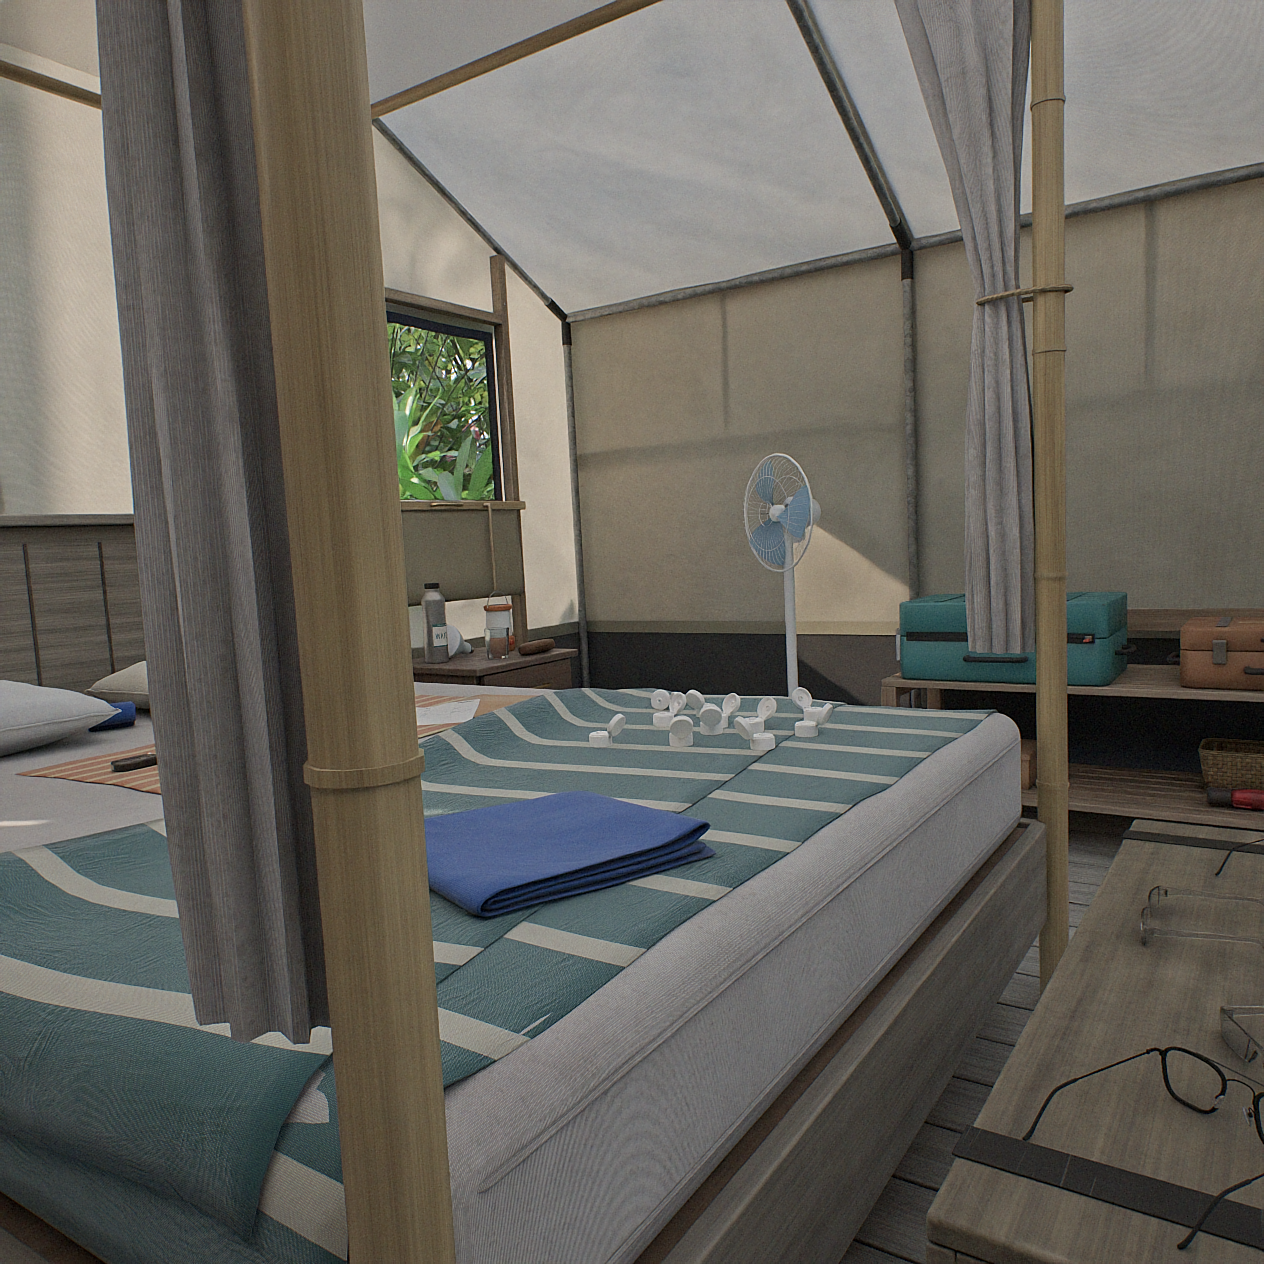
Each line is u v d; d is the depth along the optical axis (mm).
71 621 2318
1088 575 3020
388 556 451
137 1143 677
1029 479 1762
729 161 3051
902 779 1347
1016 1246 623
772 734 1562
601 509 4010
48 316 2371
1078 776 2881
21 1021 793
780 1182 877
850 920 1095
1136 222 2852
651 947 835
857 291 3326
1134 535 2945
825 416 3440
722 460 3671
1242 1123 733
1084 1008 914
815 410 3458
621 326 3864
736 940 888
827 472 3460
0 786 1593
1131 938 1059
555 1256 662
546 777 1444
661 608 3902
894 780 1335
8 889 990
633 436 3879
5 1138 809
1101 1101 768
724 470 3670
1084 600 2604
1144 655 2962
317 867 468
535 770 1492
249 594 467
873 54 2606
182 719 506
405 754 462
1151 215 2829
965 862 1473
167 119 467
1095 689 2556
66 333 2411
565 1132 670
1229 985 944
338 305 431
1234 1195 657
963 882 1472
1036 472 1751
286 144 423
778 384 3521
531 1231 641
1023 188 2930
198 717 481
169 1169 661
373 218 444
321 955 505
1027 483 1765
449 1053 673
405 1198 472
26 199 2321
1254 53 2395
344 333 432
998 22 1695
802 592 3553
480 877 940
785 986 957
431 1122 479
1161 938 1055
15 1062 772
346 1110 472
